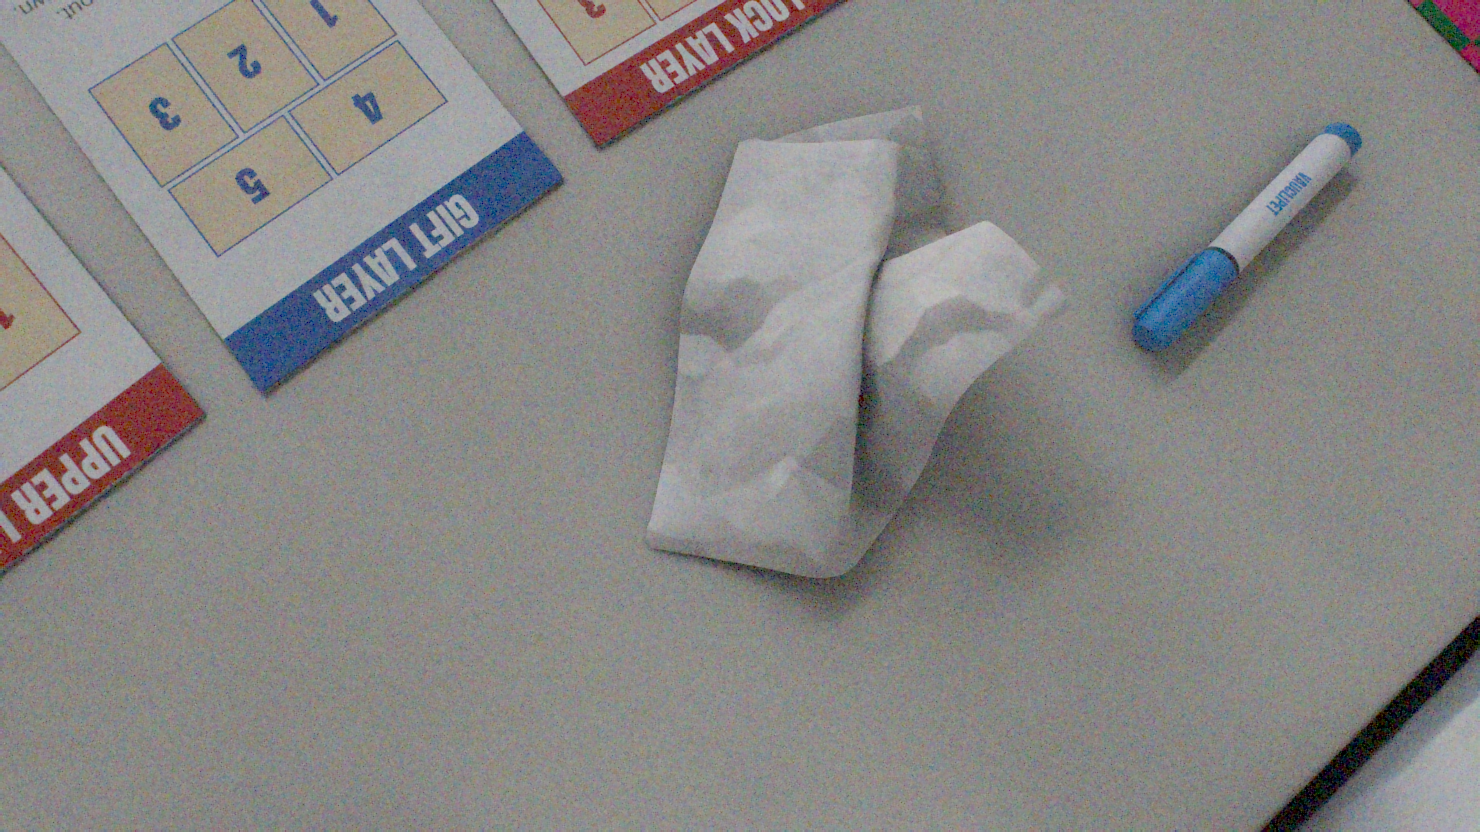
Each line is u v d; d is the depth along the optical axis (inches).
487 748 13.77
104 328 14.65
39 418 14.30
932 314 12.83
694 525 14.34
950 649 14.47
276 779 13.51
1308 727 14.53
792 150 15.16
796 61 16.44
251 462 14.44
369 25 16.01
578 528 14.53
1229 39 17.05
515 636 14.13
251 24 15.89
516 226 15.50
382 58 15.89
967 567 14.75
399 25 16.04
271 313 14.86
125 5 15.82
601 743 13.88
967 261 12.80
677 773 13.85
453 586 14.23
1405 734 15.25
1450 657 16.20
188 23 15.82
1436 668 16.21
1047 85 16.63
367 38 15.96
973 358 12.48
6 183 15.05
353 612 14.07
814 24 16.62
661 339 15.24
